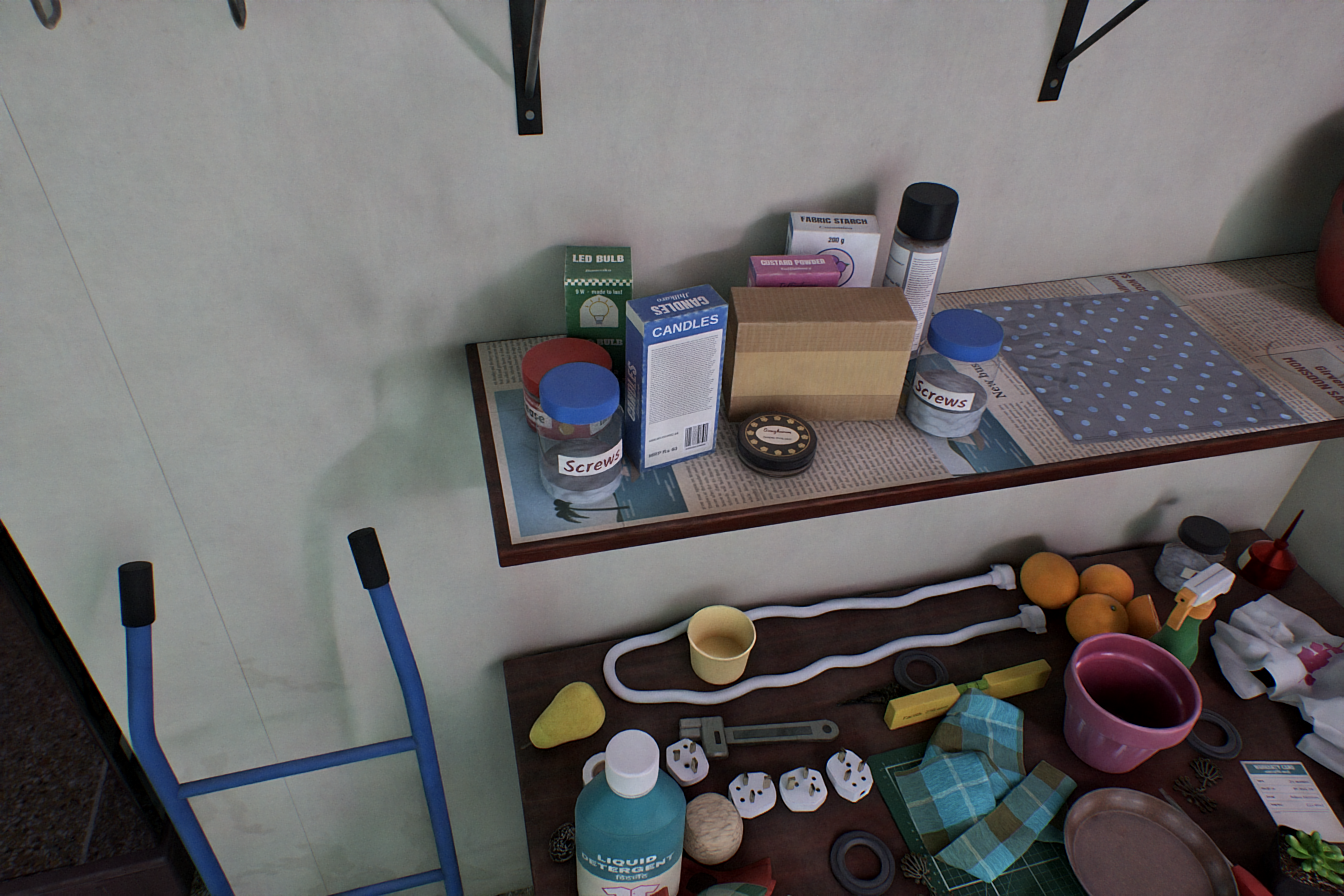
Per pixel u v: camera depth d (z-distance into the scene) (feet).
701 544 4.131
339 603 3.800
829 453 2.831
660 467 2.743
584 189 2.954
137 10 2.380
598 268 2.861
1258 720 4.125
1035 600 4.464
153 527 3.343
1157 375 3.209
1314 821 3.782
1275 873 3.497
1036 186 3.388
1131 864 3.584
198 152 2.613
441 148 2.764
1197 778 3.897
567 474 2.531
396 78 2.617
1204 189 3.595
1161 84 3.258
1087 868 3.556
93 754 4.916
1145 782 3.870
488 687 4.375
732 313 2.805
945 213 2.886
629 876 3.127
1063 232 3.550
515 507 2.597
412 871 5.189
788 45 2.836
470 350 3.157
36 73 2.414
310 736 4.267
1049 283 3.657
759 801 3.638
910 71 2.989
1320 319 3.525
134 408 3.040
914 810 3.705
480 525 3.729
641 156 2.933
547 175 2.895
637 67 2.761
